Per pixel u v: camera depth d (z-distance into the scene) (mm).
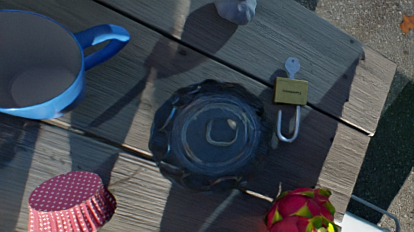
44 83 366
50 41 332
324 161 516
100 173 381
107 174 384
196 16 461
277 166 480
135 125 405
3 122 349
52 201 313
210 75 457
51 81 370
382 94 591
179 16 450
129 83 409
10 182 344
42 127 363
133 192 393
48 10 383
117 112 399
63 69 378
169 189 411
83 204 319
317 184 505
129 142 399
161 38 435
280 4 525
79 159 374
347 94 556
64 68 377
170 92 430
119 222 382
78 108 381
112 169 387
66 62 364
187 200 418
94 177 345
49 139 365
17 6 370
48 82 368
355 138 549
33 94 359
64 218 312
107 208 346
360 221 1019
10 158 347
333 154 526
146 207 397
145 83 418
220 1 444
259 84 487
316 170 508
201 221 422
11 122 352
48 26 308
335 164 524
